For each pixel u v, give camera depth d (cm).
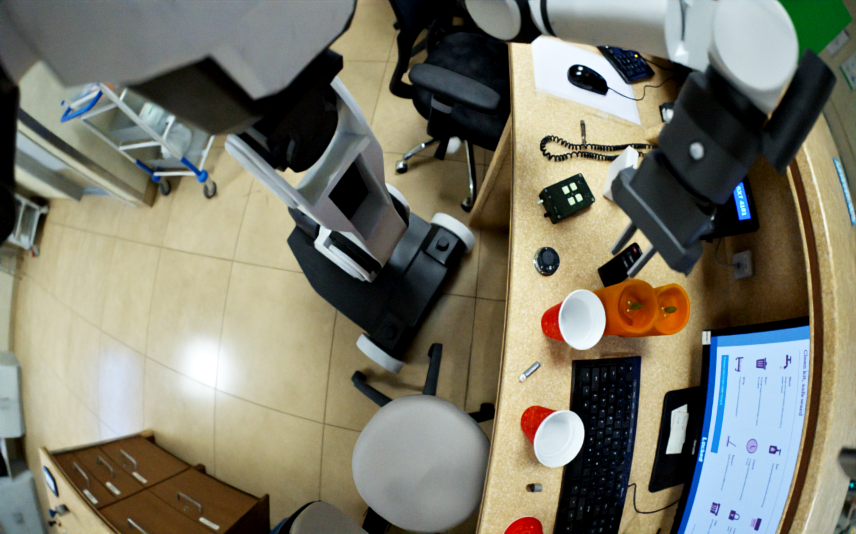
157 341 117.6
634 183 24.2
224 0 8.9
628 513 40.6
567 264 51.5
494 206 111.7
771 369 24.7
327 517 47.4
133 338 116.7
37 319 109.1
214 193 134.7
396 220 63.9
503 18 25.0
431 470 63.9
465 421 68.1
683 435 42.7
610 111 59.9
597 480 41.1
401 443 65.7
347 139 46.6
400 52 74.4
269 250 130.2
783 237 34.3
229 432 110.8
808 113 7.1
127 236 129.5
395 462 64.7
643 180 23.1
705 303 50.4
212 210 134.0
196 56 10.0
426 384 108.1
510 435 45.0
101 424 101.2
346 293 110.1
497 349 123.6
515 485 42.9
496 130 90.8
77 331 113.0
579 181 52.4
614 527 38.2
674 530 32.7
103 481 49.4
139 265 126.0
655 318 34.8
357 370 118.6
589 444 42.6
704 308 50.2
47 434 86.2
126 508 47.0
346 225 49.0
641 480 42.2
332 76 30.3
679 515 33.4
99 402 104.6
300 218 98.7
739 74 9.7
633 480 42.4
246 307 124.2
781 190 34.4
